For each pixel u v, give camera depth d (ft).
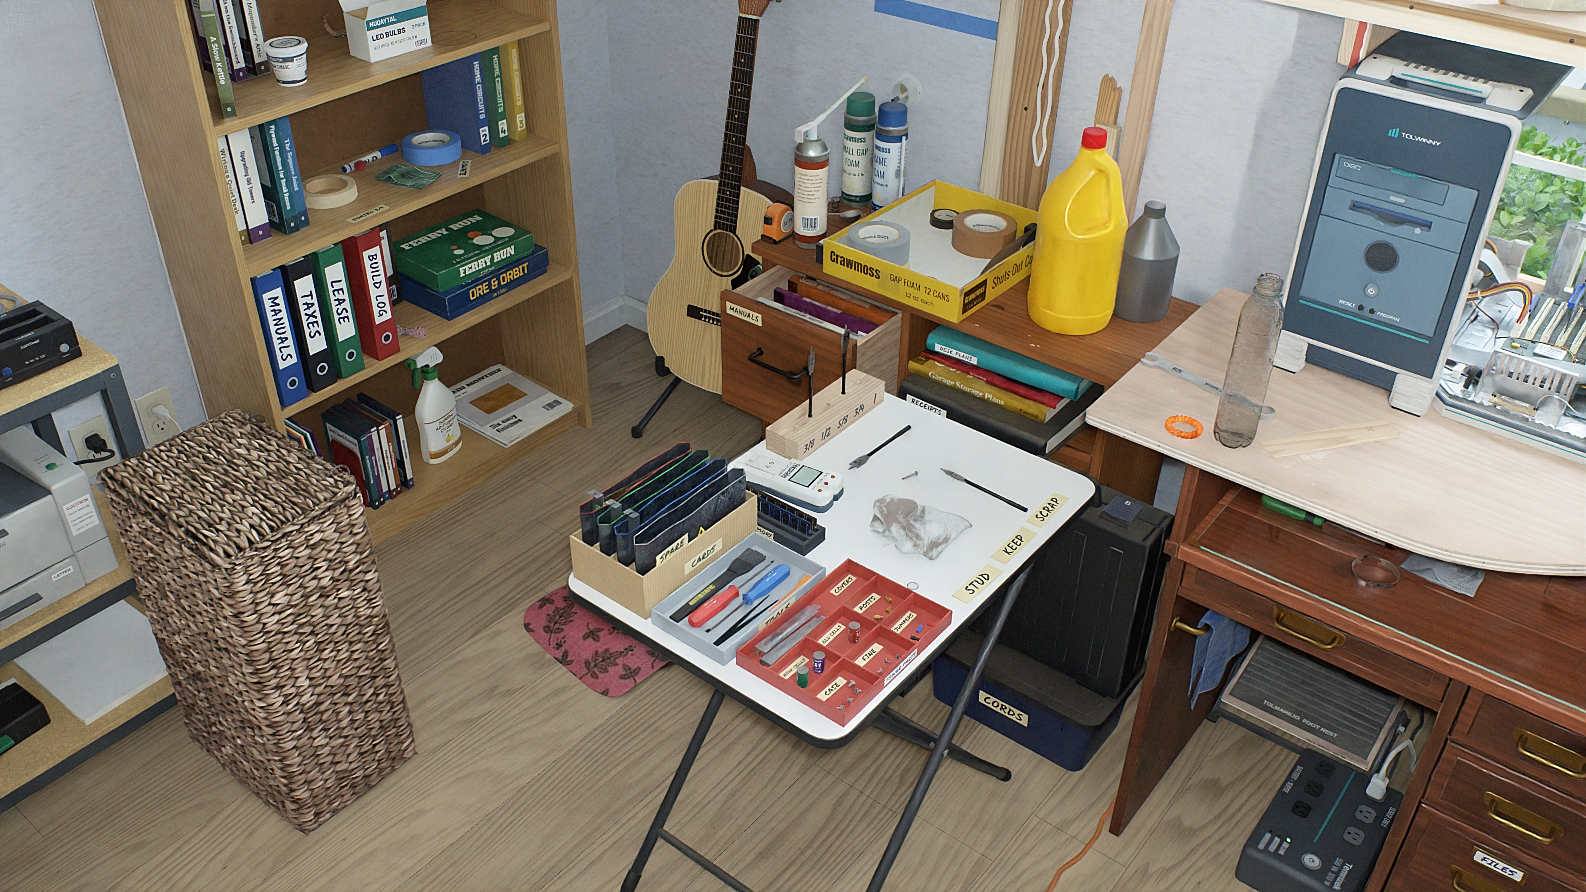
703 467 5.833
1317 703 7.772
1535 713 5.287
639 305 11.745
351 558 6.734
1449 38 5.430
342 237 8.052
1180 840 7.297
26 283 7.583
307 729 6.939
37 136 7.332
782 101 9.699
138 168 7.699
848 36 9.070
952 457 6.548
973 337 7.809
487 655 8.433
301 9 8.264
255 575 6.286
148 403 8.472
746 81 9.229
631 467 10.136
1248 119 7.565
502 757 7.736
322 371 8.325
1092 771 7.702
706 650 5.354
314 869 7.064
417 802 7.451
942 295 7.617
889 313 8.171
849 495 6.281
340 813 7.377
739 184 9.491
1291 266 5.911
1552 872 5.661
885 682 5.217
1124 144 7.989
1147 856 7.207
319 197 8.242
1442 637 5.555
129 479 6.605
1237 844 7.277
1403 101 5.308
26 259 7.533
